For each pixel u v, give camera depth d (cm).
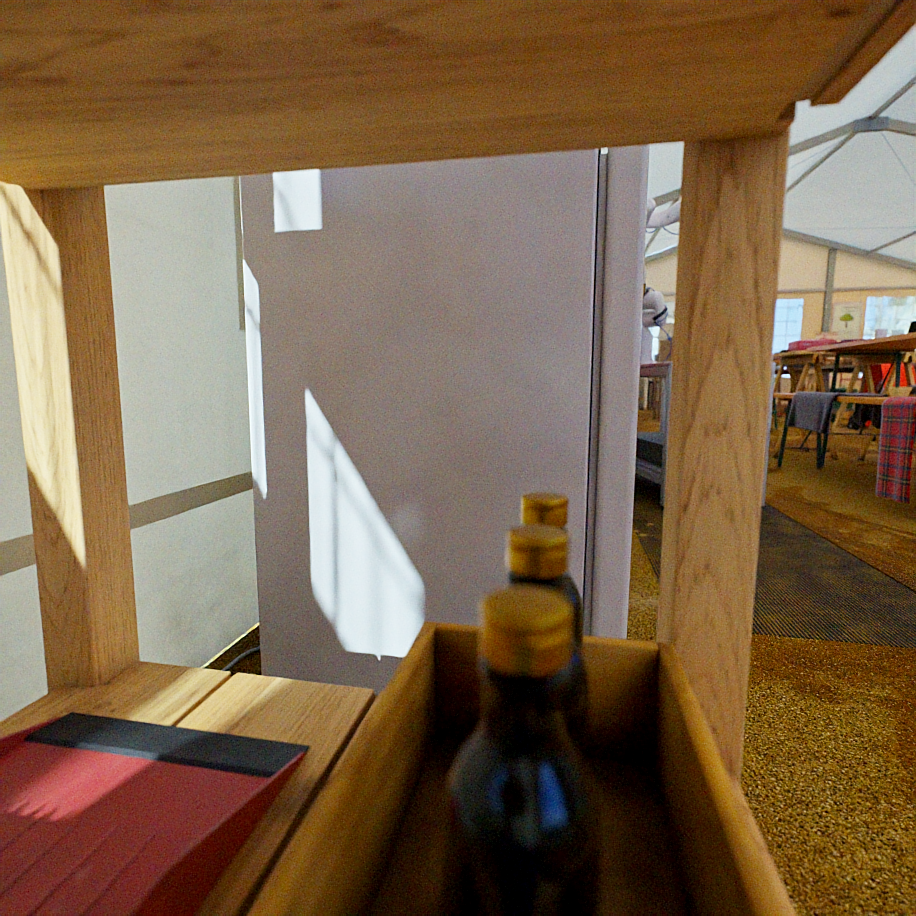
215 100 32.1
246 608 113.0
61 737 45.6
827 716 85.5
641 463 254.2
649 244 902.2
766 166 37.0
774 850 61.0
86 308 51.9
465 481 77.0
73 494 51.7
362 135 36.5
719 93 31.0
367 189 74.6
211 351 100.2
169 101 32.2
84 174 43.8
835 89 32.1
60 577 53.3
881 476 222.0
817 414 279.9
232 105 32.6
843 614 123.5
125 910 31.2
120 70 29.1
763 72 28.9
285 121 34.6
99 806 38.6
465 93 31.1
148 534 86.1
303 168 42.7
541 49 27.0
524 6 23.9
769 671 98.6
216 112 33.5
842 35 25.9
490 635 17.5
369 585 82.0
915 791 69.9
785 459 375.9
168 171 43.0
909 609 126.8
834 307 990.2
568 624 17.6
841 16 24.6
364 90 30.8
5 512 63.5
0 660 63.5
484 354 74.3
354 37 26.1
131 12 24.6
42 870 33.7
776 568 153.7
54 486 52.1
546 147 38.6
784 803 67.8
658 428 628.0
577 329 71.5
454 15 24.5
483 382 74.8
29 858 34.6
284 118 34.2
